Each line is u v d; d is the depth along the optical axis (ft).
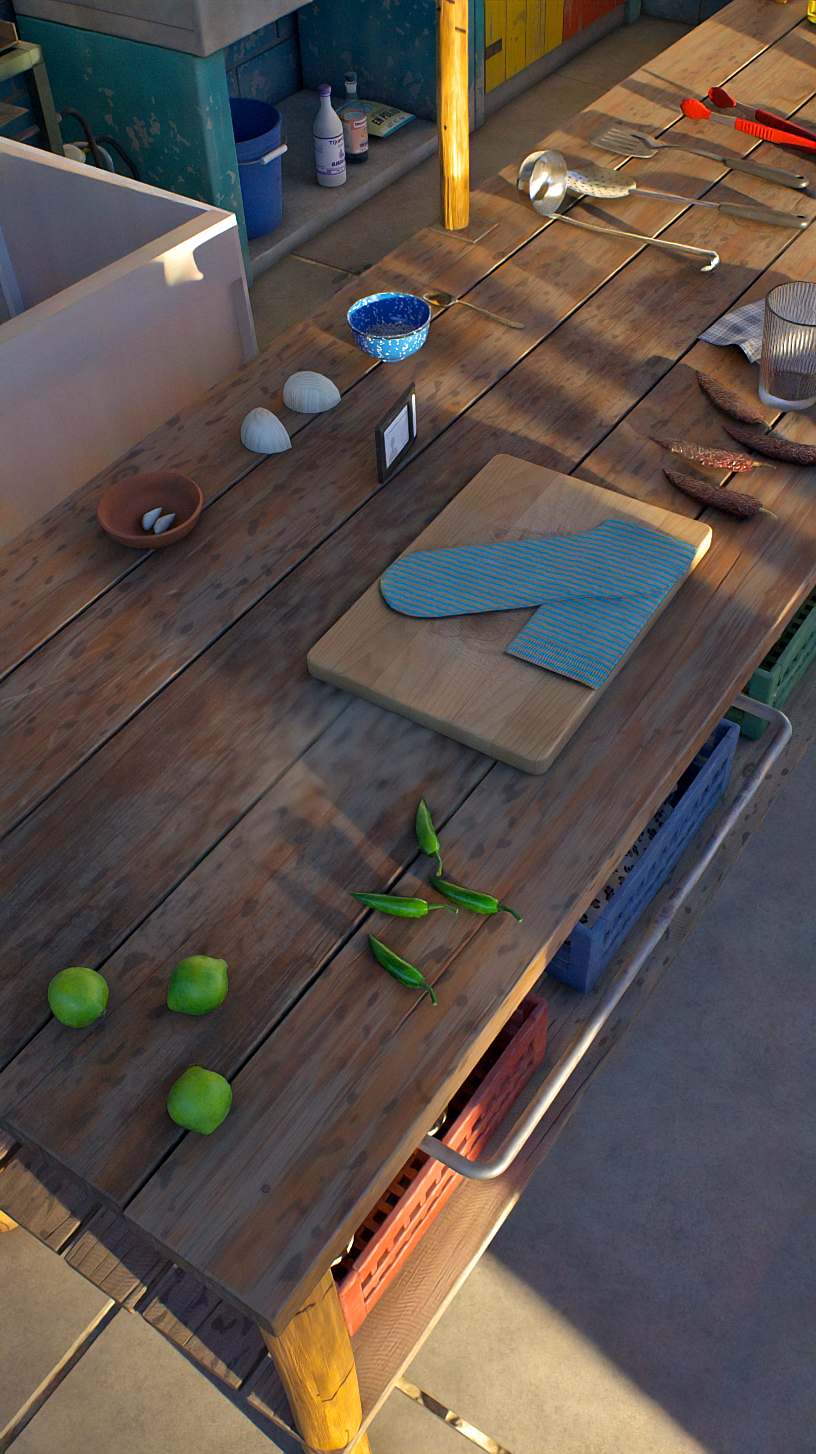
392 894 3.514
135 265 5.508
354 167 12.075
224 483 4.707
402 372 5.129
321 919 3.470
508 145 12.621
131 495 4.592
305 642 4.158
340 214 11.729
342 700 3.988
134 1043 3.248
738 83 6.816
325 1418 4.089
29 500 5.708
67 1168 3.047
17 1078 3.195
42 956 3.427
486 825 3.654
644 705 3.926
